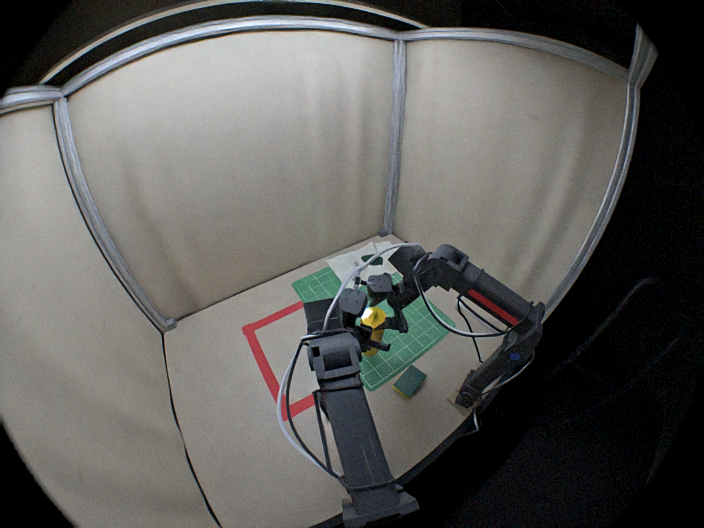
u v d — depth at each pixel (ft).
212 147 2.077
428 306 1.406
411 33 1.975
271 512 1.201
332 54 2.077
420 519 2.166
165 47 1.092
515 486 2.175
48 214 0.744
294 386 2.294
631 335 3.125
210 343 2.649
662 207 1.622
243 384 2.271
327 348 0.988
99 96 0.934
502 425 3.353
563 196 1.619
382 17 2.105
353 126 2.872
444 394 2.146
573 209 1.573
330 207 3.441
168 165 1.867
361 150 3.168
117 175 1.539
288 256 3.537
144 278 2.283
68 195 1.071
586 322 4.823
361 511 0.506
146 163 1.695
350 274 1.265
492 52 1.467
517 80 1.458
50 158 0.691
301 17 1.504
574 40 1.818
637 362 2.697
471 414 1.925
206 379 2.262
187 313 2.981
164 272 2.458
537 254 2.125
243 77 1.786
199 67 1.466
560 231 1.790
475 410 1.894
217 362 2.453
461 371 2.332
